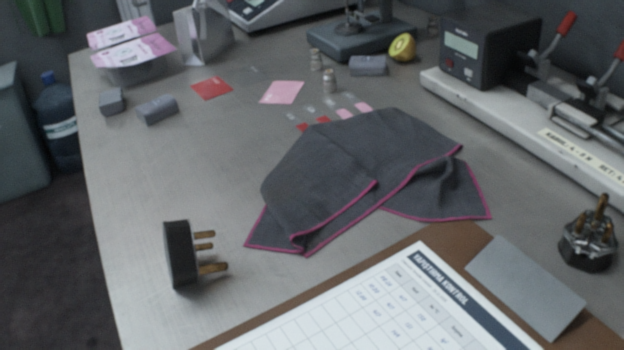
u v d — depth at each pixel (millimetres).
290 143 602
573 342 331
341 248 449
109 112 720
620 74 604
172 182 562
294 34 907
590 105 514
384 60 722
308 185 514
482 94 596
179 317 401
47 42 2154
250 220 494
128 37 900
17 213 2045
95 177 589
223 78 781
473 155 541
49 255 1797
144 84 802
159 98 702
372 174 522
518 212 458
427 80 655
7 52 2079
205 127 658
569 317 338
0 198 2102
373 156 534
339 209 489
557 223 439
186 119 683
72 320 1523
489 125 572
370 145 549
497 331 351
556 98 534
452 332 356
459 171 515
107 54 841
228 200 524
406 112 632
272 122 648
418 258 422
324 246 453
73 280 1676
